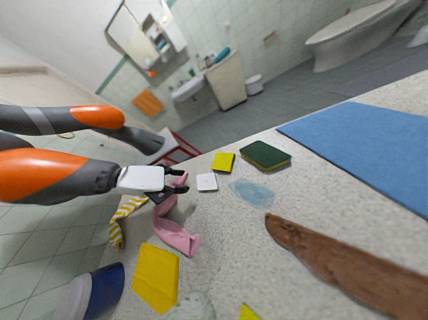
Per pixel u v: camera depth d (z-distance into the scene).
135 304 0.241
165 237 0.272
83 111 0.412
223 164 0.304
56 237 0.592
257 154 0.259
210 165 0.354
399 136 0.169
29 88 1.012
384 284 0.114
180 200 0.339
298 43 1.311
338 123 0.222
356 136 0.196
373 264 0.123
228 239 0.217
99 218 0.780
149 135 0.665
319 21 1.167
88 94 1.506
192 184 0.349
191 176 0.372
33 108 0.343
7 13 0.934
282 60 1.450
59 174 0.174
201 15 1.048
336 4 1.076
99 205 0.824
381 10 0.803
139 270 0.269
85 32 1.070
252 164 0.279
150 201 0.413
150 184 0.229
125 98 1.678
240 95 1.549
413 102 0.187
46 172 0.168
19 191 0.155
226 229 0.229
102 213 0.809
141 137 0.624
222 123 1.696
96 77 1.405
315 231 0.157
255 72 1.547
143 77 1.455
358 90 0.917
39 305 0.459
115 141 1.318
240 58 1.382
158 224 0.314
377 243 0.135
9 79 0.933
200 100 1.841
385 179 0.154
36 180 0.160
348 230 0.151
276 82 1.557
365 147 0.182
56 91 1.207
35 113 0.337
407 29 0.939
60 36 1.075
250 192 0.244
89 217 0.741
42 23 0.997
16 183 0.152
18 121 0.310
